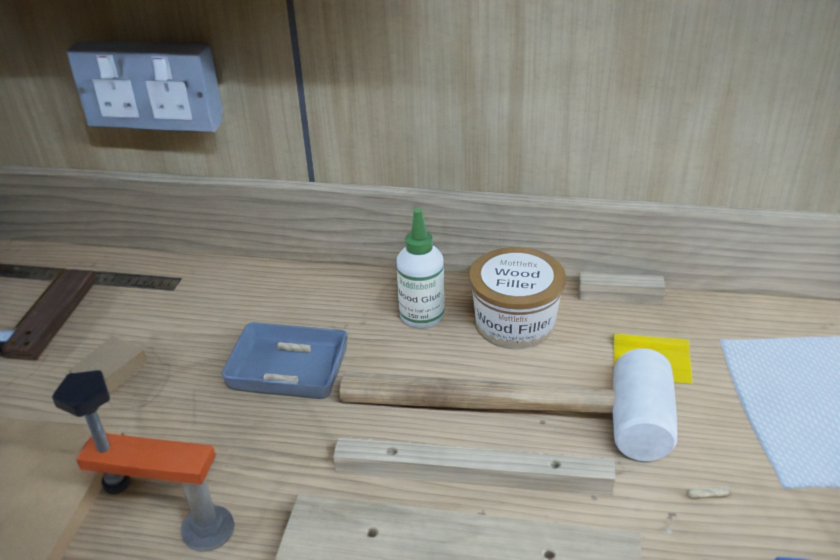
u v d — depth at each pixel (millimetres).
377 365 868
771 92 818
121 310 954
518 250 906
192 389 849
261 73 900
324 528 689
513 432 789
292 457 774
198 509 684
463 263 978
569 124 874
